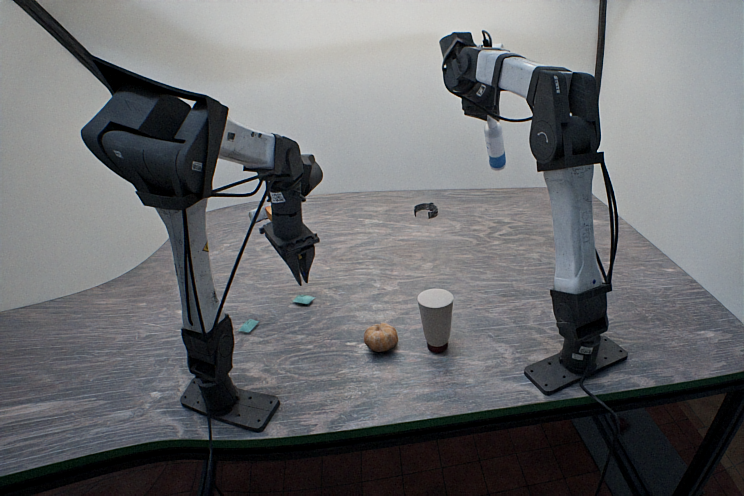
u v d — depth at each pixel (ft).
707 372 2.508
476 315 2.868
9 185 2.786
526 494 5.037
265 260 3.344
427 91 4.287
